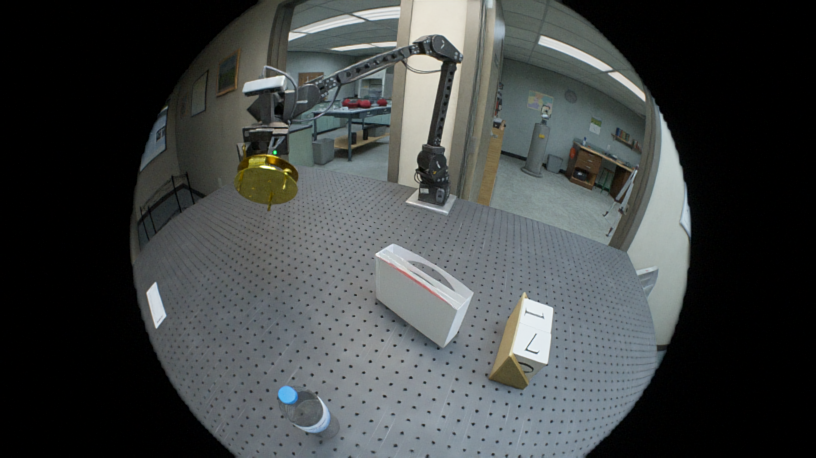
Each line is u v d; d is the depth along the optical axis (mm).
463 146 1023
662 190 639
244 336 370
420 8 716
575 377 341
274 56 1086
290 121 439
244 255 561
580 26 941
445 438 271
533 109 4474
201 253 536
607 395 279
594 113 3790
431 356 400
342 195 886
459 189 1197
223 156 1829
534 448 232
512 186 3580
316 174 1053
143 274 374
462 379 362
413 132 1090
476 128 1082
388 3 1736
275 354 358
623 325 434
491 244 703
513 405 314
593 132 4045
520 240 735
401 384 350
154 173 2038
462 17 690
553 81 3881
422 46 507
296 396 170
